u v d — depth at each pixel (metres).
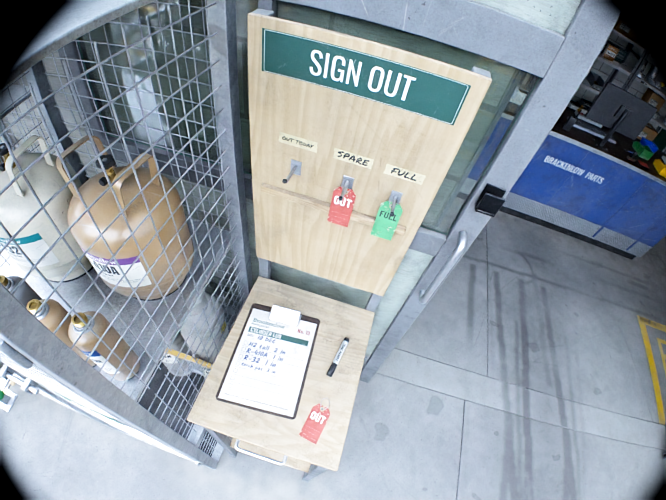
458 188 0.887
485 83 0.507
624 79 3.444
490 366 2.144
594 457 1.876
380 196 0.740
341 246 0.902
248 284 1.205
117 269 0.687
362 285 1.015
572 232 3.045
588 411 2.055
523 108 0.630
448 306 2.367
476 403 1.990
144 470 1.505
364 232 0.838
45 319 0.561
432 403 1.943
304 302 1.114
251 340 1.004
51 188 0.657
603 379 2.216
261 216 0.891
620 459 1.884
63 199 0.680
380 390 1.940
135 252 0.663
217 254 0.976
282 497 1.549
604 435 1.970
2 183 0.611
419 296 1.128
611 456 1.890
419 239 0.961
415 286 1.145
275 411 0.899
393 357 2.073
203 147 1.007
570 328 2.434
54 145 0.325
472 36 0.547
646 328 2.573
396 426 1.835
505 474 1.761
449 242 0.940
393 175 0.689
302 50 0.540
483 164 2.738
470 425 1.899
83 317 0.552
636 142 2.493
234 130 0.716
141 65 0.829
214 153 1.015
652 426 2.047
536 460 1.827
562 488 1.747
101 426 1.575
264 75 0.591
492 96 0.690
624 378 2.248
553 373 2.185
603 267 2.914
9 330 0.313
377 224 0.784
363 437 1.775
